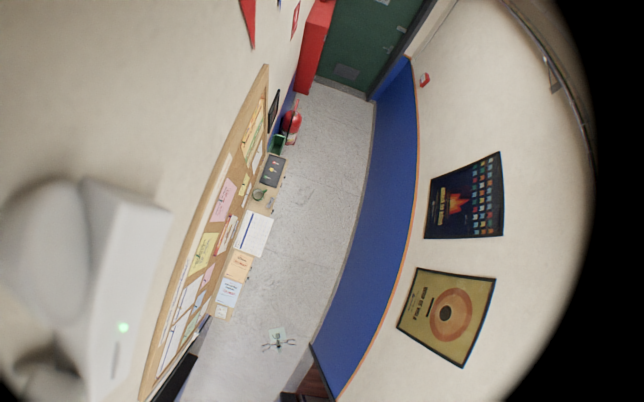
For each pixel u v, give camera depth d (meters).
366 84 2.706
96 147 0.146
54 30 0.063
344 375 0.922
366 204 2.155
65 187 0.081
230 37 0.325
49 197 0.063
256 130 0.801
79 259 0.090
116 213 0.123
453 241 0.731
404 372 0.507
